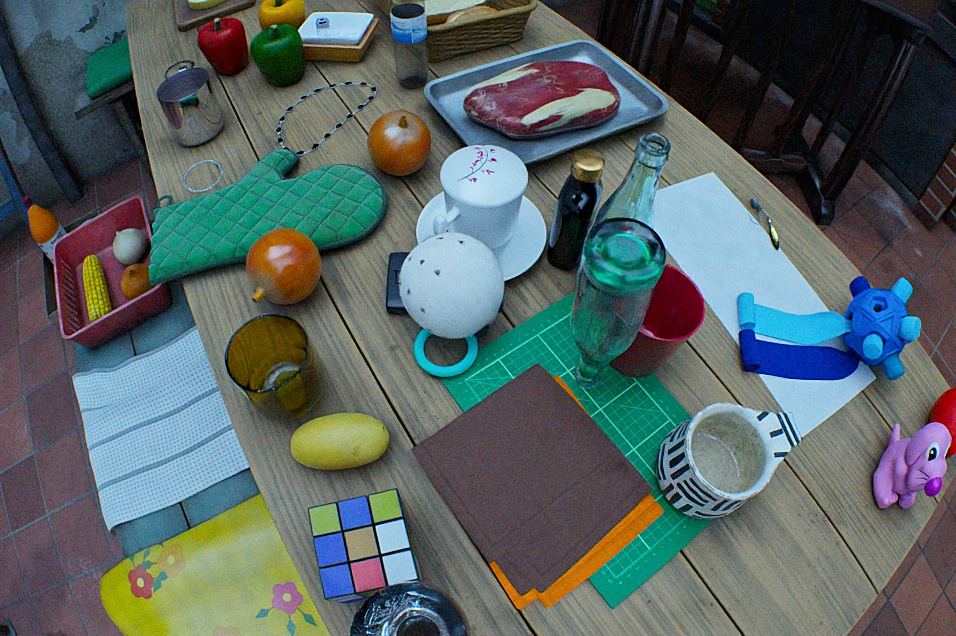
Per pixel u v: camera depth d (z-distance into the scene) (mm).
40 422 1217
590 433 484
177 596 630
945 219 1732
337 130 729
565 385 517
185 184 671
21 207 1422
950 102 1357
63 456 1174
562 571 430
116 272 952
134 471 746
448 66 818
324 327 559
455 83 760
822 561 427
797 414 513
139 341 875
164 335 884
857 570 416
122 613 605
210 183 673
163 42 891
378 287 588
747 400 522
